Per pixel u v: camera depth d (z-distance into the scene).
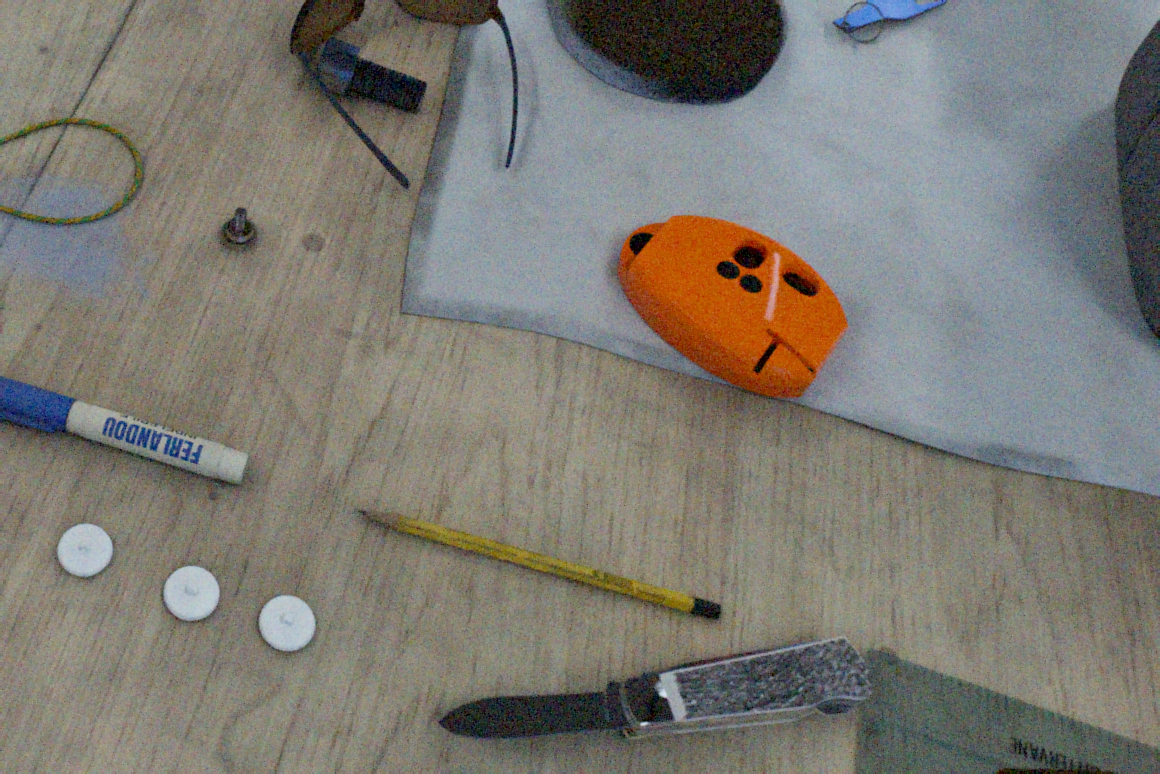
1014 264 0.800
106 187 0.804
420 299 0.763
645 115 0.860
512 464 0.703
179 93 0.854
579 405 0.727
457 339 0.749
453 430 0.714
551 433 0.715
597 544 0.678
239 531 0.673
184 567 0.655
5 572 0.654
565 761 0.611
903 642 0.654
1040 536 0.692
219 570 0.660
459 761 0.609
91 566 0.653
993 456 0.716
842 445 0.719
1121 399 0.744
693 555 0.676
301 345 0.742
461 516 0.683
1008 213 0.824
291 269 0.773
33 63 0.864
